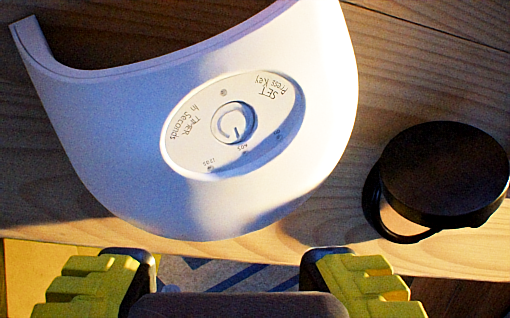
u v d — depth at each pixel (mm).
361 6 365
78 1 313
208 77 281
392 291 142
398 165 376
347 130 330
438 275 475
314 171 325
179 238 328
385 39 379
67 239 363
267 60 288
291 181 320
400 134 392
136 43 331
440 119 416
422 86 401
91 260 152
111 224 369
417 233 434
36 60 288
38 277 834
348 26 367
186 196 303
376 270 152
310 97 303
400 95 398
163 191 300
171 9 330
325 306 68
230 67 283
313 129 311
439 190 359
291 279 1428
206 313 66
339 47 309
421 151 381
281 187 319
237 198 312
